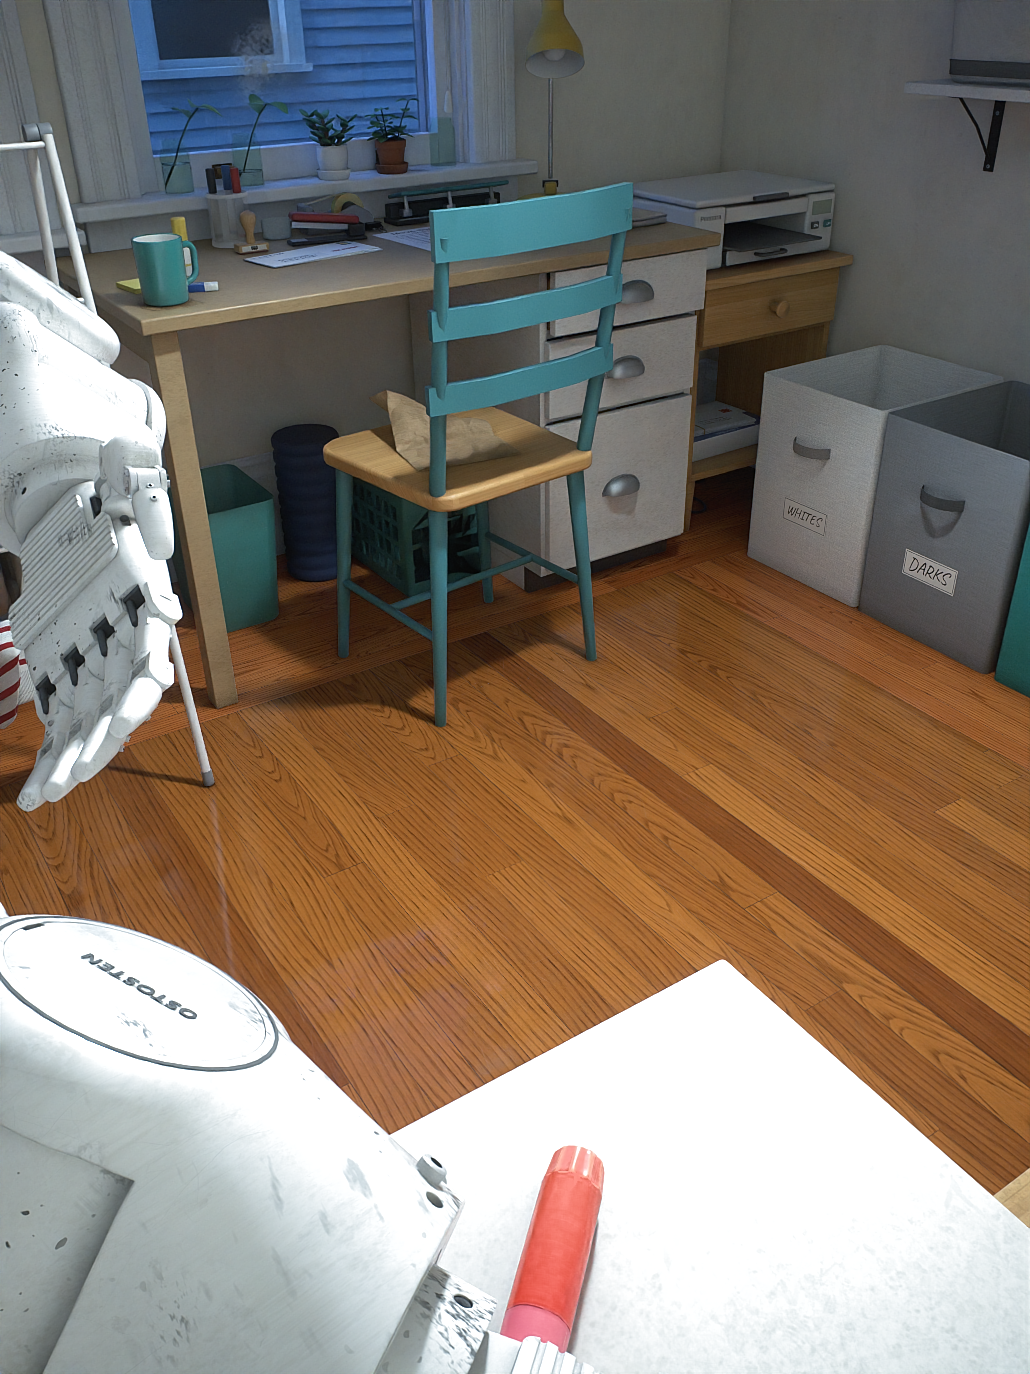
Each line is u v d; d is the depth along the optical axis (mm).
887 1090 1448
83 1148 195
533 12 2605
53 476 533
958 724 2151
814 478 2529
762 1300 397
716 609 2555
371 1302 197
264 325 2577
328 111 2403
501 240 1724
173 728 2178
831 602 2576
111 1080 199
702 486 3172
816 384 2671
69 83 2153
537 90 2691
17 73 2102
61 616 505
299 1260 198
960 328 2600
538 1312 372
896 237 2670
